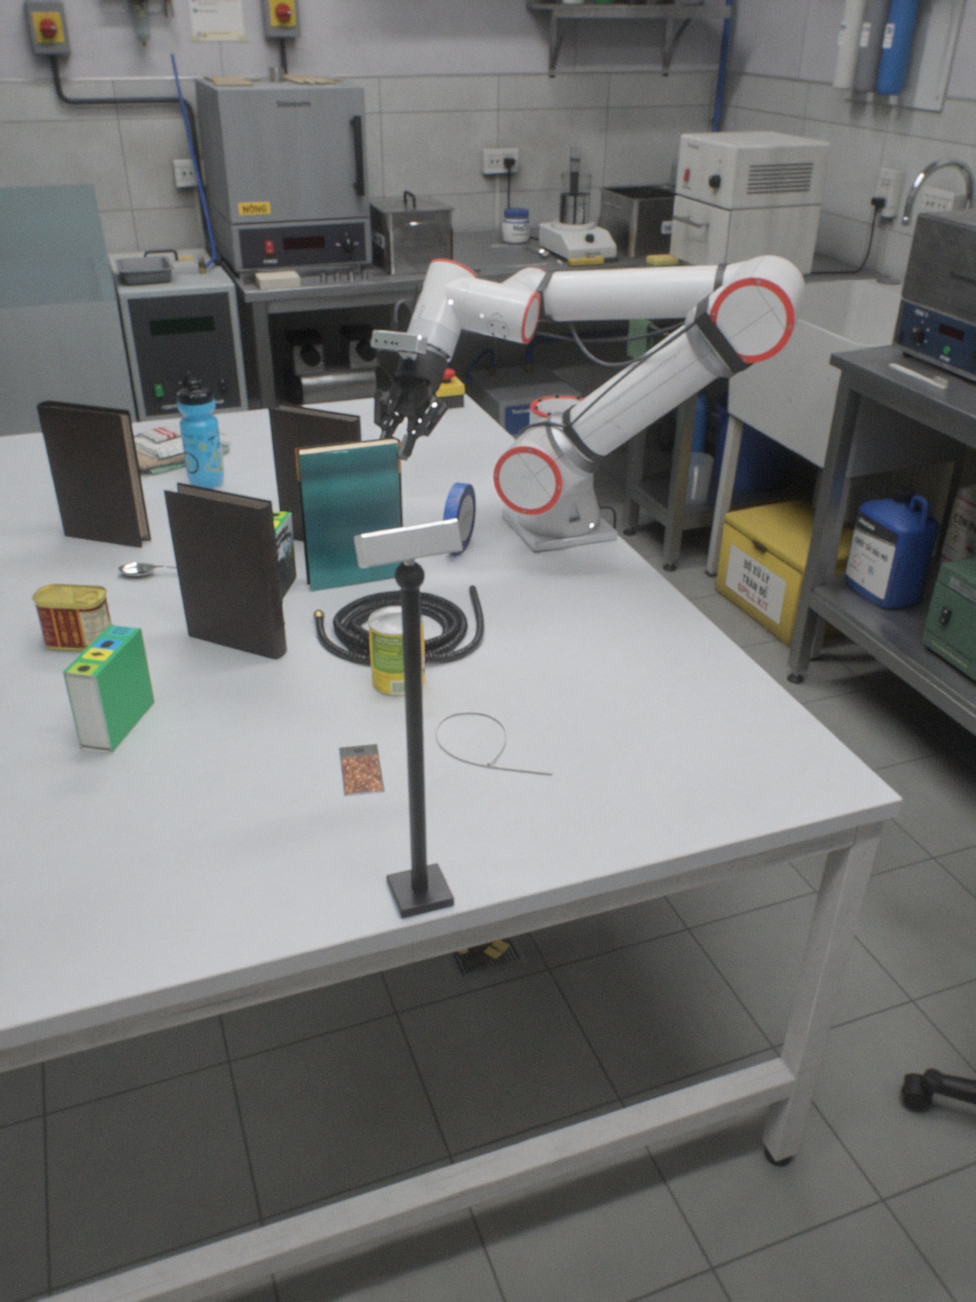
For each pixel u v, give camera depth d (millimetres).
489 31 3418
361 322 3729
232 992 1105
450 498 1815
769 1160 1707
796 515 3208
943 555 2823
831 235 3384
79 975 1069
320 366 3445
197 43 3155
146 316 2882
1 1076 1830
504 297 1664
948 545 2798
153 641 1618
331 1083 1824
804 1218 1630
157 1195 1652
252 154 2905
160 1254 1575
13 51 3010
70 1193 1653
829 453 2579
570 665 1571
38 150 3144
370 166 3488
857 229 3269
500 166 3598
